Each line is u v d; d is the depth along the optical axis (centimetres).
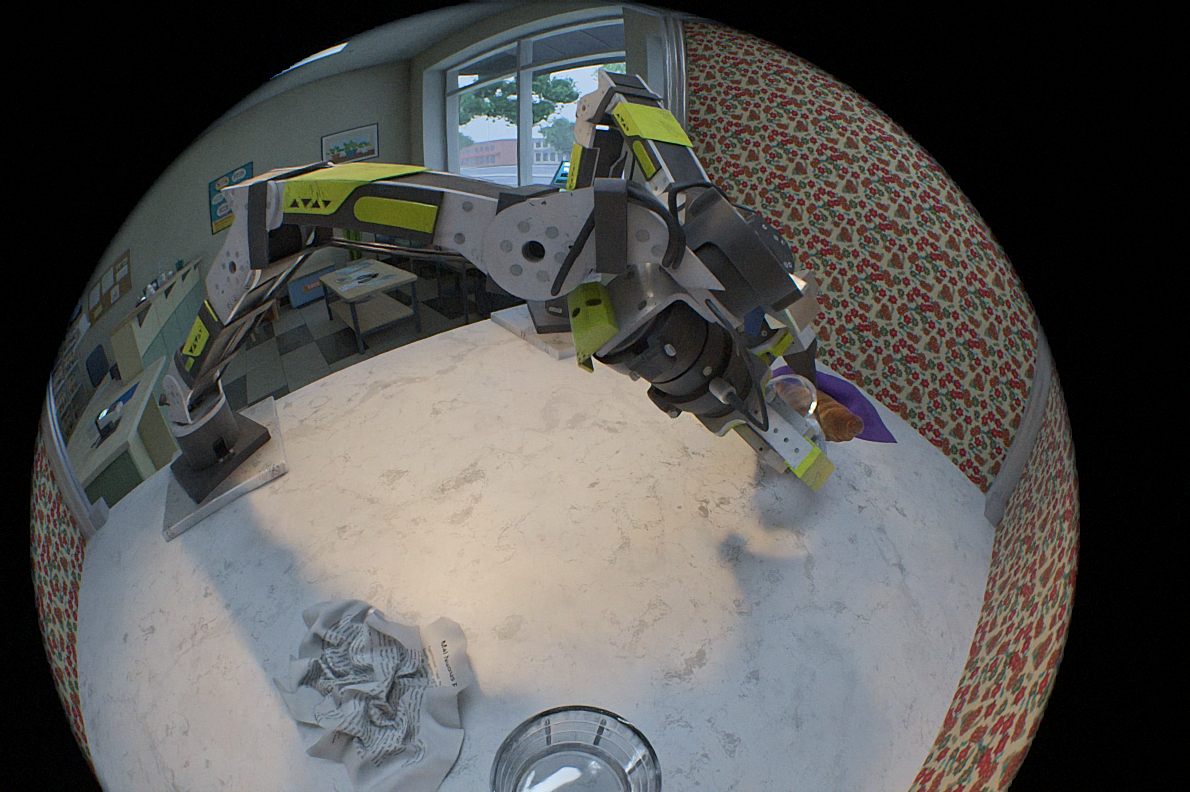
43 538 20.7
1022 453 34.0
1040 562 18.4
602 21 104.7
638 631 34.4
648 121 31.7
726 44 31.2
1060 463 16.2
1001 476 39.8
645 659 32.7
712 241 16.3
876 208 40.9
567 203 16.1
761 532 41.3
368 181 16.5
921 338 48.2
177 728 24.8
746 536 41.0
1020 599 21.0
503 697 30.7
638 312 20.3
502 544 40.4
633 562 39.0
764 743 27.4
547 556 39.5
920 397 53.8
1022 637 16.8
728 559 39.1
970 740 16.9
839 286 57.9
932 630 32.0
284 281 29.7
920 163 22.8
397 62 211.4
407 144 320.0
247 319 30.3
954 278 34.9
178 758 22.7
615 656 33.0
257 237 19.5
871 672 30.1
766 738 27.6
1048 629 11.5
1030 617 16.7
